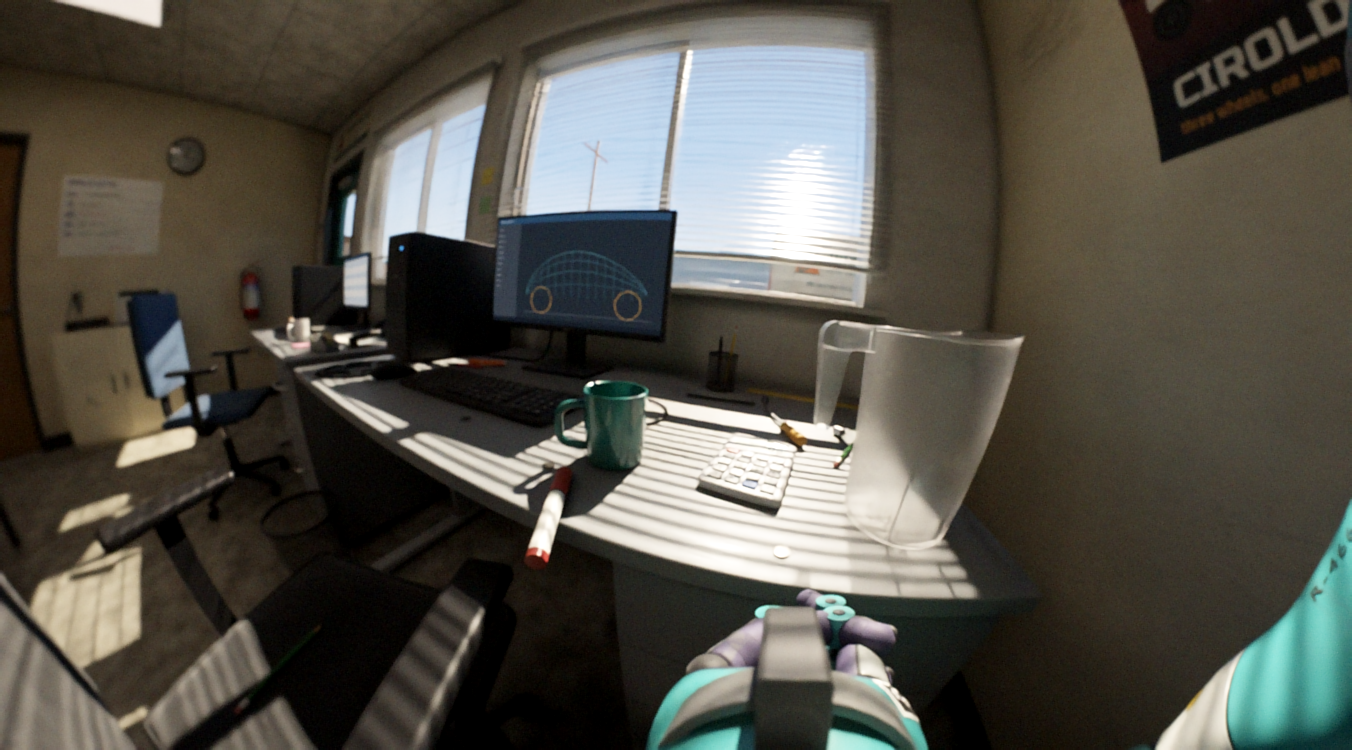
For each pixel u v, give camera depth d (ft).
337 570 0.928
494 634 1.031
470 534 3.126
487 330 2.985
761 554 0.780
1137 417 0.873
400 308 2.081
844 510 1.008
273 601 0.539
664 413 1.880
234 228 2.819
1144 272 0.833
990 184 2.204
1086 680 0.615
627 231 2.389
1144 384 0.847
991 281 2.381
